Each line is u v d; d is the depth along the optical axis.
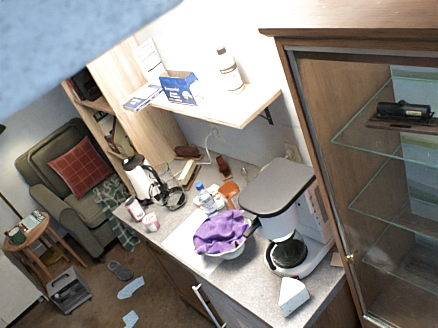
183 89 1.668
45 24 0.139
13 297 3.072
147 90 1.956
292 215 1.347
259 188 1.391
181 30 1.785
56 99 3.552
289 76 0.900
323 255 1.490
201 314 2.643
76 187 3.328
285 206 1.287
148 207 2.128
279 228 1.339
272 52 1.466
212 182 2.090
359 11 0.722
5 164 3.411
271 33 0.824
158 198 2.129
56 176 3.398
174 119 2.392
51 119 3.563
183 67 1.970
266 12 1.356
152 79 2.003
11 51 0.135
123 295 3.011
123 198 3.210
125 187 3.223
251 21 1.442
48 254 3.690
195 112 1.654
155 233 1.950
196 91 1.663
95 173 3.381
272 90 1.560
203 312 2.393
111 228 3.284
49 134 3.582
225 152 2.221
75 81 2.441
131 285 3.056
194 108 1.684
